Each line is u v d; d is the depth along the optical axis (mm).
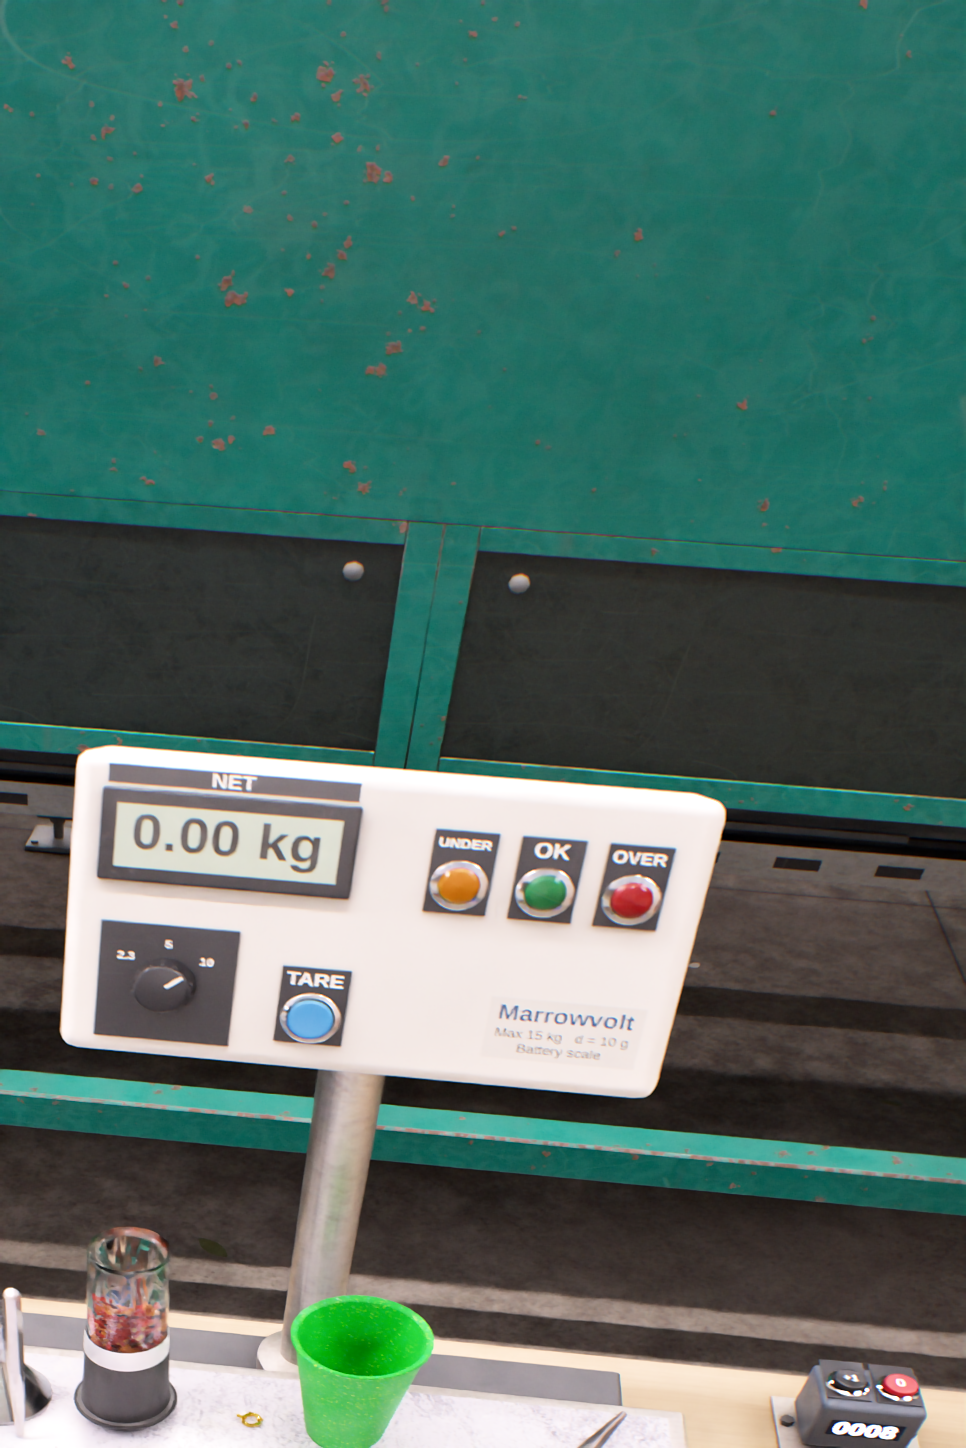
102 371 1314
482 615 1436
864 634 1411
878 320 1226
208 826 778
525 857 774
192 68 1155
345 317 1265
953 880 1664
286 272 1246
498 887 784
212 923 806
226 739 1554
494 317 1253
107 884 801
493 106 1152
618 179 1177
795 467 1311
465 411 1307
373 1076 936
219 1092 1954
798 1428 1195
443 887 777
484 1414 1081
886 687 1445
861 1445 1172
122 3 1131
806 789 1524
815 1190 1911
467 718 1511
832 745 1492
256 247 1235
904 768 1501
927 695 1446
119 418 1340
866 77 1117
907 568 1362
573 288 1233
